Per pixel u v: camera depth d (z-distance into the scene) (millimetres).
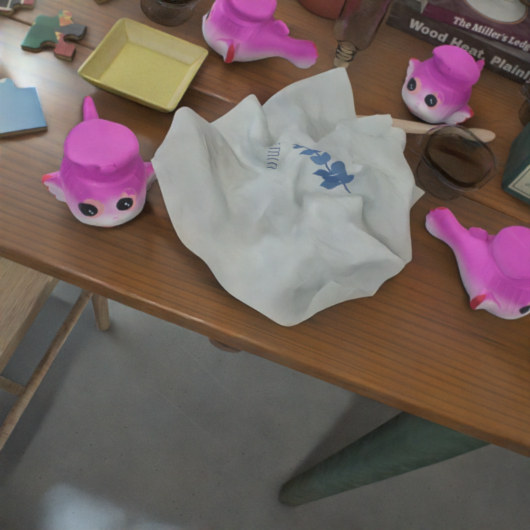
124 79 471
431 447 541
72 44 477
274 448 1089
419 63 529
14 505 937
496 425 397
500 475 1167
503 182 514
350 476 727
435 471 1139
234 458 1062
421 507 1096
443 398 398
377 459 627
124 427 1043
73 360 1083
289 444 1099
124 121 456
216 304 394
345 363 394
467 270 428
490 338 433
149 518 977
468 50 598
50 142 429
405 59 583
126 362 1105
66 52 471
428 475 1132
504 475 1169
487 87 593
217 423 1087
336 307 415
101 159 352
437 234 452
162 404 1081
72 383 1061
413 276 445
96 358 1095
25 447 986
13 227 387
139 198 383
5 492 943
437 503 1107
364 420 1159
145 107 468
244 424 1099
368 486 1093
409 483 1115
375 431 665
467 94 507
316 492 875
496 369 420
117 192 368
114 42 479
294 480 984
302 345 393
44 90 453
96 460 1004
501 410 404
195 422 1079
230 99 496
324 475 808
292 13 578
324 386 1177
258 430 1099
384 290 432
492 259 409
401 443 572
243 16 467
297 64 518
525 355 433
